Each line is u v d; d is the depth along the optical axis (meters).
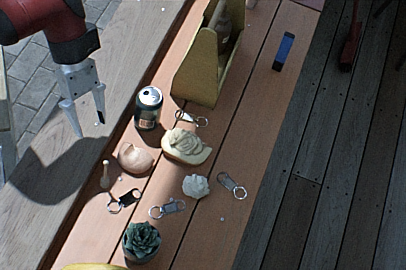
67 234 1.465
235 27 1.868
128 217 1.522
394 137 3.033
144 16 1.836
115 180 1.571
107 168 1.585
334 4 3.480
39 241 1.391
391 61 3.321
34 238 1.393
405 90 3.223
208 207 1.583
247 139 1.725
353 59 3.209
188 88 1.711
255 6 2.023
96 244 1.466
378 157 2.945
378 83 3.212
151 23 1.826
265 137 1.741
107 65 1.708
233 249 1.532
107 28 1.781
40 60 2.863
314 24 2.032
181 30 1.900
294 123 2.957
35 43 2.915
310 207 2.716
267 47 1.933
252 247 2.553
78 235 1.469
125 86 1.681
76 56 1.347
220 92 1.790
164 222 1.534
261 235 2.592
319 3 2.094
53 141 1.542
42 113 2.706
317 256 2.590
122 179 1.577
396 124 3.082
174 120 1.711
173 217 1.547
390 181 2.881
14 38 1.230
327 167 2.856
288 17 2.026
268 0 2.051
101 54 1.725
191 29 1.911
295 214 2.681
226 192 1.618
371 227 2.721
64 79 1.367
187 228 1.541
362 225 2.718
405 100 3.205
